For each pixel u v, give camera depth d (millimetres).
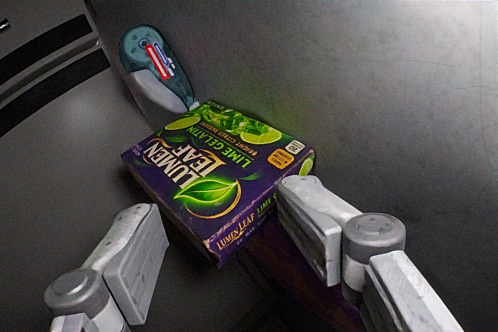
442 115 68
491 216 70
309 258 56
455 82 59
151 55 155
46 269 260
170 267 380
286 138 132
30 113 225
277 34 98
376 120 90
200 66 156
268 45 105
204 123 149
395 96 78
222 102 164
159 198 115
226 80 145
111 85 285
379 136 93
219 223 102
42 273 257
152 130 332
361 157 107
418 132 79
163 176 122
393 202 107
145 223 62
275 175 117
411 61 66
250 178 116
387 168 99
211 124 147
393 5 59
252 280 539
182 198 111
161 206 128
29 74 220
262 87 127
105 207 305
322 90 100
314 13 80
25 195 237
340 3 71
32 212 245
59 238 270
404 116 80
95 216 298
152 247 61
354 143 105
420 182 90
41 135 242
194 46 146
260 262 351
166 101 168
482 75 51
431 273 112
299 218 59
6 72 196
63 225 272
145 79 156
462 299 102
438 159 78
